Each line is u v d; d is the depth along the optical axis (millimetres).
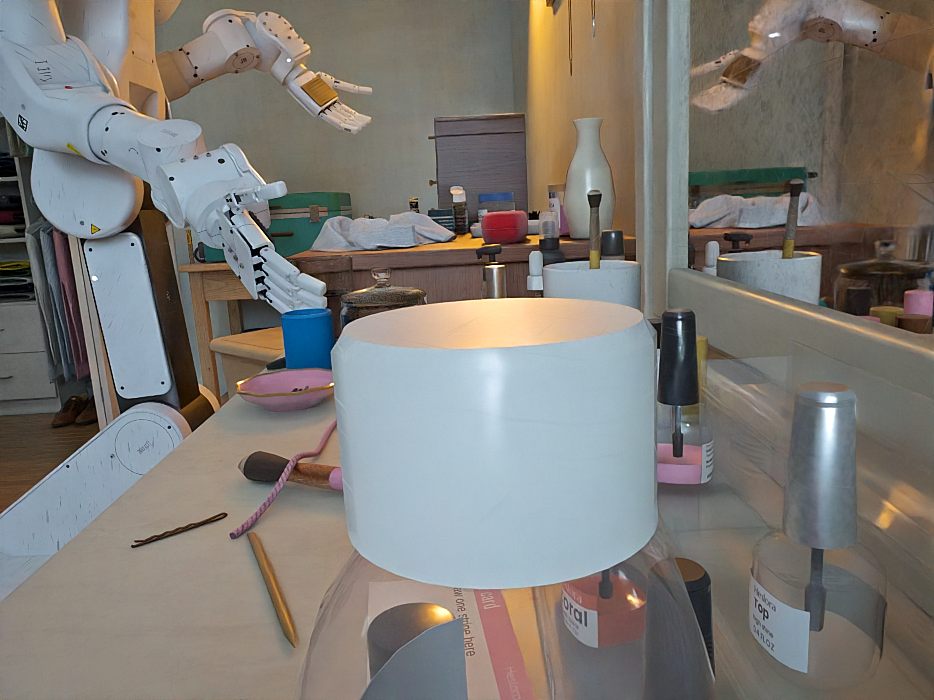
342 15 2879
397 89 2939
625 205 1120
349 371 57
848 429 171
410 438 54
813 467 174
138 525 393
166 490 441
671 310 299
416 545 56
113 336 1198
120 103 962
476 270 992
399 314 70
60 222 1108
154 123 918
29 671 270
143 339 1200
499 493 53
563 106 1676
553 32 1767
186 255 3057
